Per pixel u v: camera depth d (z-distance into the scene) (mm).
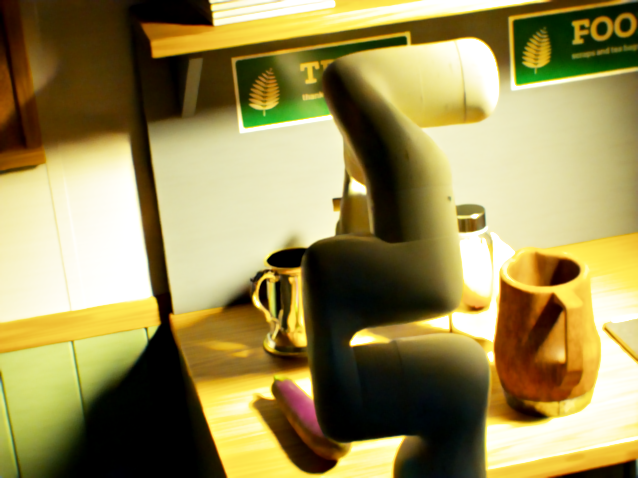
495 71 1439
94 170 2075
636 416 1752
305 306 1391
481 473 1432
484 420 1407
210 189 2094
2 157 2019
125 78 2039
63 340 2149
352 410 1372
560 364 1721
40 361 2154
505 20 2107
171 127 2048
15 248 2089
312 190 2131
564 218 2244
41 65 2004
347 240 1391
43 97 2020
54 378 2169
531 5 2108
